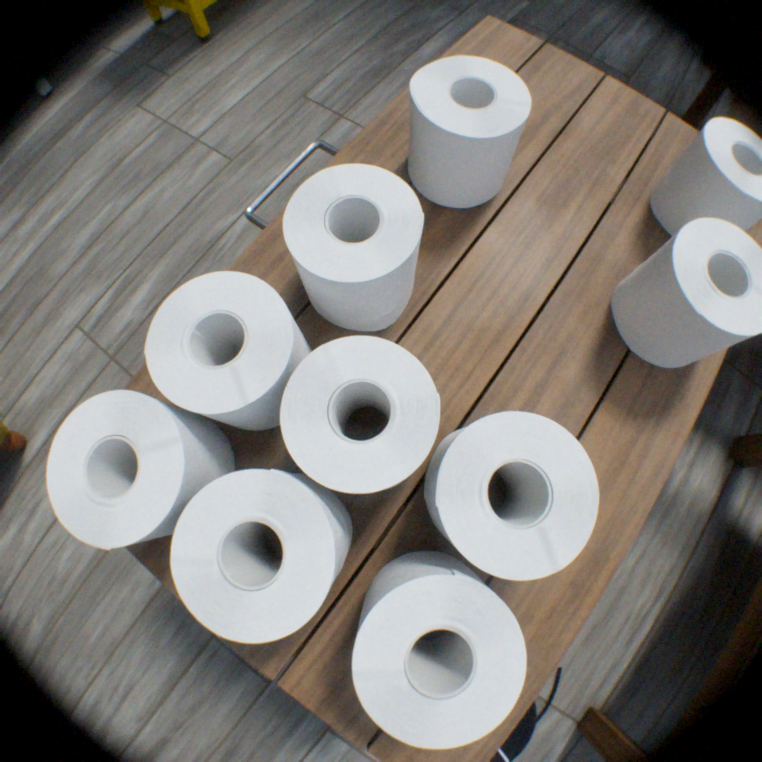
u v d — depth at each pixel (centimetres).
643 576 80.1
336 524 29.1
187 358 29.0
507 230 43.0
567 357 39.5
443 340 39.9
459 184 39.9
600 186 44.6
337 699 32.2
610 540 35.3
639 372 39.1
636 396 38.5
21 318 94.8
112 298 95.7
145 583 79.9
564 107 47.6
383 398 30.9
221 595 25.2
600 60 116.6
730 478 84.8
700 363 39.4
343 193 32.4
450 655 28.8
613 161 45.5
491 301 41.0
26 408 89.0
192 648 76.9
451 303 40.9
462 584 25.3
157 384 28.5
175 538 26.0
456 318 40.5
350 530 34.6
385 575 31.2
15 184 106.0
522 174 44.8
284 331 29.6
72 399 89.5
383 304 35.6
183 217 101.2
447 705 23.5
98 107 112.5
